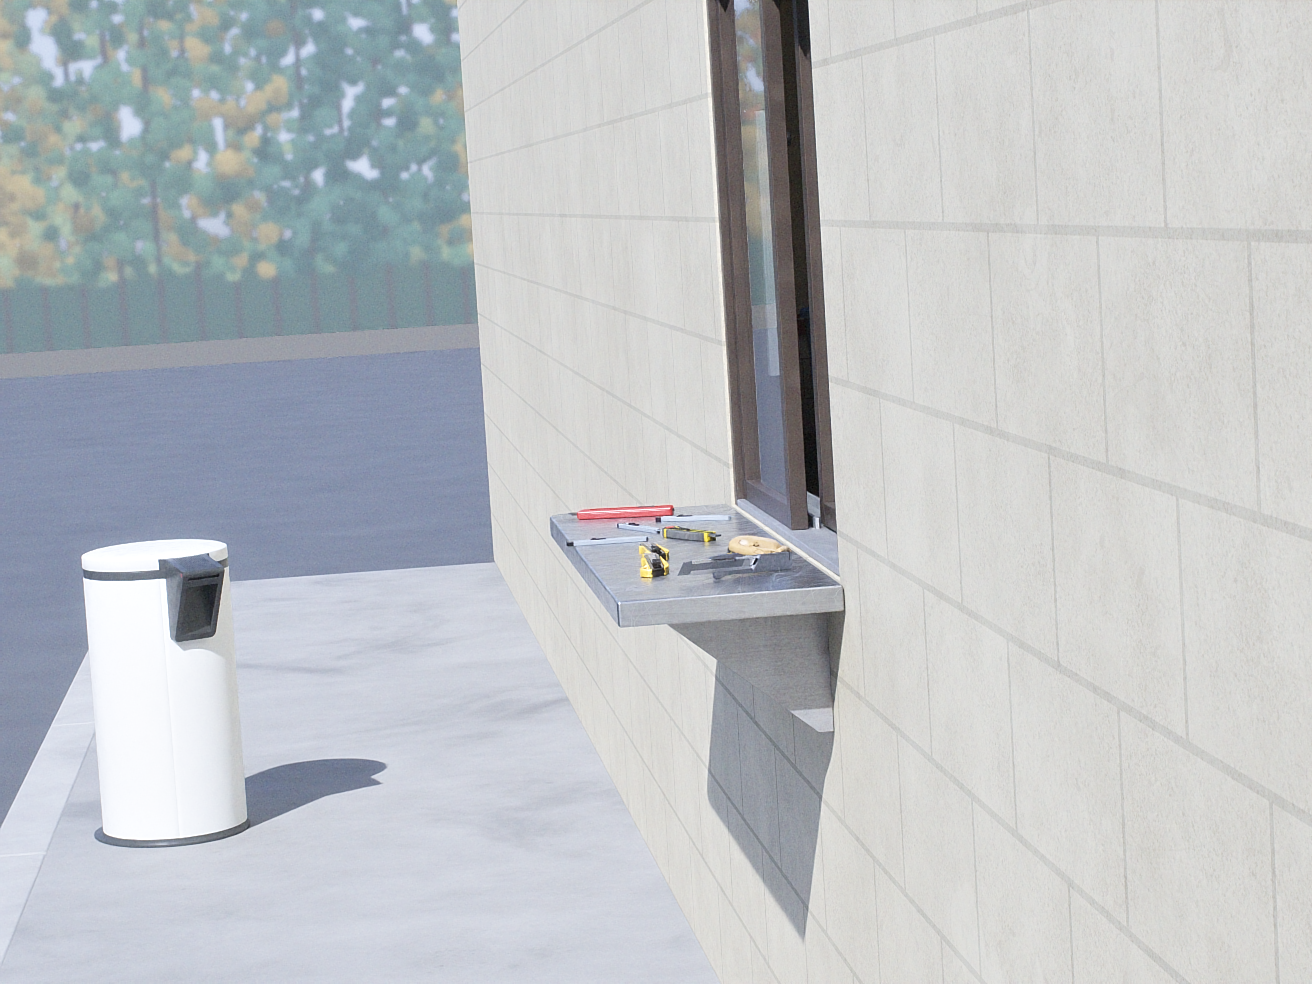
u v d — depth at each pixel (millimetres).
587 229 7046
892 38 3295
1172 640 2361
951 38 3000
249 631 10476
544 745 7972
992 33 2822
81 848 7018
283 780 7704
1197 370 2242
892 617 3541
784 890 4592
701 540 4408
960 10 2950
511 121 9318
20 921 6319
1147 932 2499
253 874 6633
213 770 7009
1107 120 2442
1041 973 2898
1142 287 2375
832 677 4003
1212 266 2186
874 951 3829
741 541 4135
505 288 10182
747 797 4941
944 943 3368
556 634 8969
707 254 4954
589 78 6738
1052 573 2739
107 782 7029
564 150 7511
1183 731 2349
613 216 6428
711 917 5562
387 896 6345
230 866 6728
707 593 3847
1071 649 2688
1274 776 2126
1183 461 2296
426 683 9115
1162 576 2377
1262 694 2141
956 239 3043
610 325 6663
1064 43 2561
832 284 3786
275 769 7862
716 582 3948
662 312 5652
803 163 4332
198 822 6992
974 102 2918
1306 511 2016
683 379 5402
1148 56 2312
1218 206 2162
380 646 9934
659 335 5728
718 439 4983
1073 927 2755
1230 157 2126
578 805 7166
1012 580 2902
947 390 3139
